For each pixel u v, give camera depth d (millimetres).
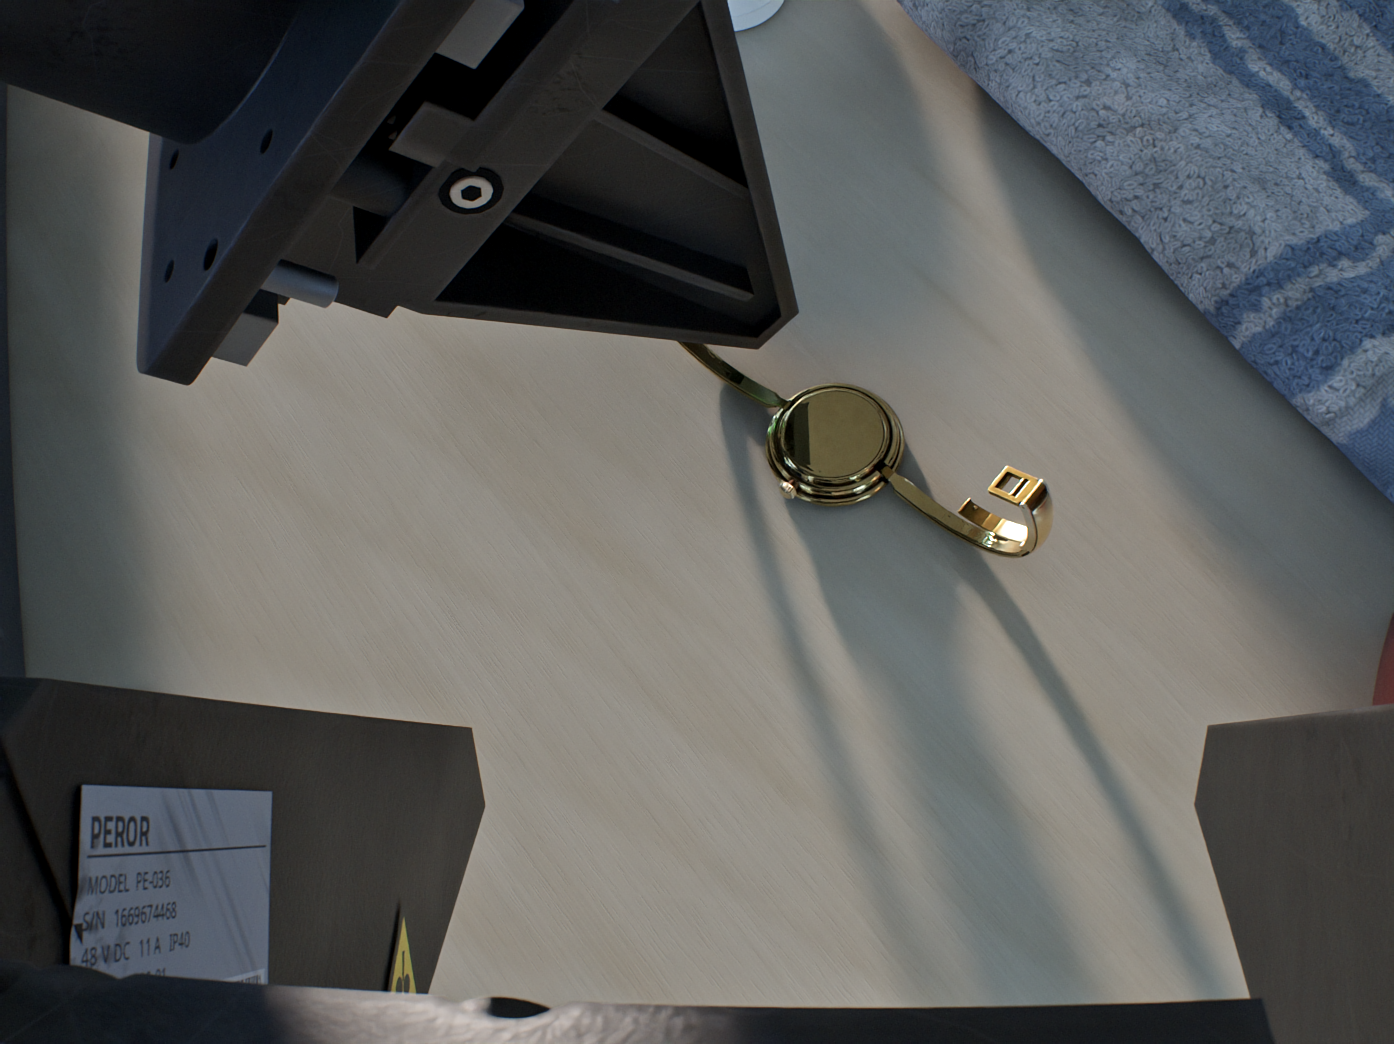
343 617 252
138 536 265
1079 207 272
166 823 82
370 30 139
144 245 184
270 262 160
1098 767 224
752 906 221
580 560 251
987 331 262
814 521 249
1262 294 243
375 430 269
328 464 267
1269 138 255
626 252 225
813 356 264
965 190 277
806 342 266
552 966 220
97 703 75
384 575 255
